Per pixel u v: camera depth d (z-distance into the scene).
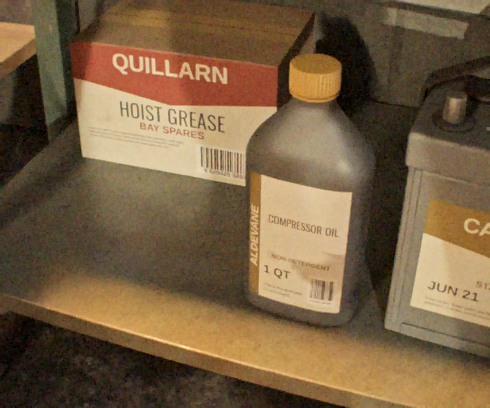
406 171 0.879
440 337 0.640
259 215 0.625
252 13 0.877
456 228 0.579
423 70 1.001
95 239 0.770
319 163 0.577
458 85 0.617
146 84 0.815
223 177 0.852
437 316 0.633
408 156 0.561
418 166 0.562
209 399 0.816
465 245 0.584
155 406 0.807
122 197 0.831
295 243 0.624
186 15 0.871
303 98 0.562
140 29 0.837
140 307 0.688
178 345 0.651
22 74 1.246
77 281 0.716
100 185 0.850
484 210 0.561
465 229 0.576
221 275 0.726
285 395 0.822
